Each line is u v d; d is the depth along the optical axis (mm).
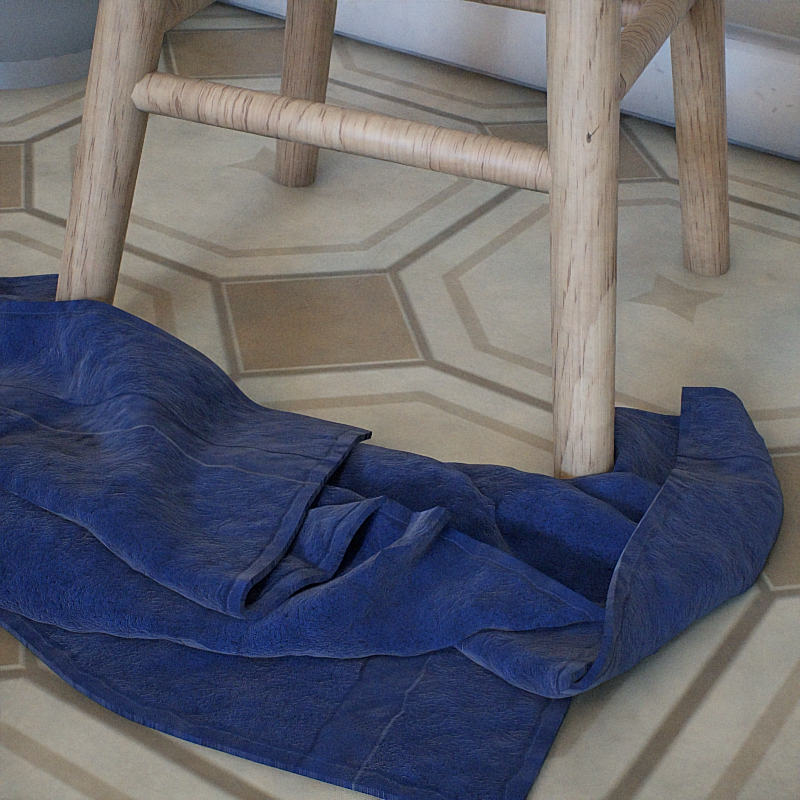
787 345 869
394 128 685
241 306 880
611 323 683
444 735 598
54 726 598
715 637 658
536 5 869
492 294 904
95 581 630
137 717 599
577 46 633
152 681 615
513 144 672
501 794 573
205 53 1213
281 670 624
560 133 651
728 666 644
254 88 1157
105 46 712
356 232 964
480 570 642
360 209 992
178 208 981
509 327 873
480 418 793
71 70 1150
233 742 590
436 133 680
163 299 882
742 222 1000
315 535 651
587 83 638
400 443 771
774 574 696
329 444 712
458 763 585
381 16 1224
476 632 628
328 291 899
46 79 1142
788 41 1059
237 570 622
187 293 889
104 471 660
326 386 812
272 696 612
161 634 619
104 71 717
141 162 1037
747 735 610
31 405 728
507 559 643
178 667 620
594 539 674
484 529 674
